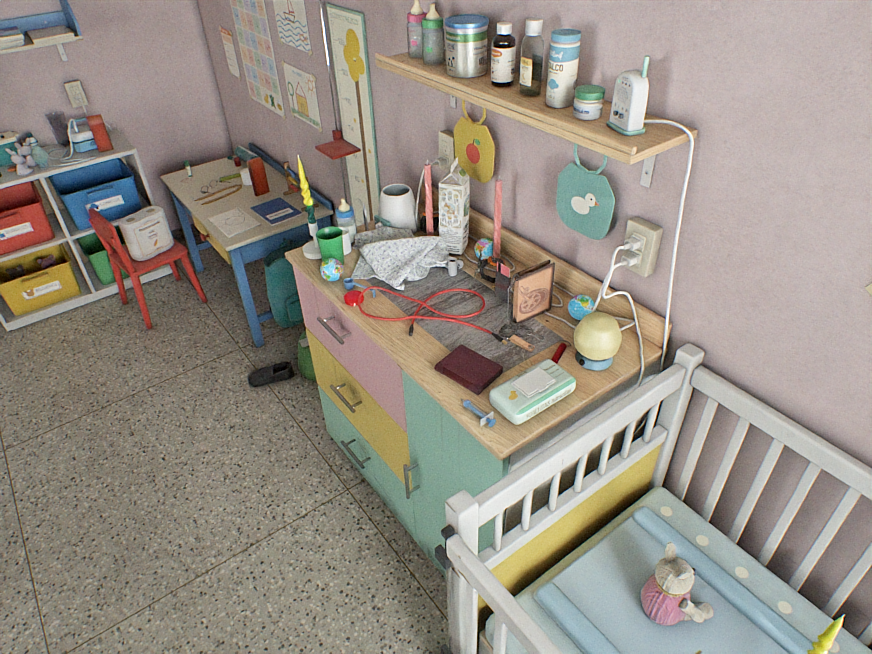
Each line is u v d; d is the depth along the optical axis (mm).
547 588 1279
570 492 1323
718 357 1309
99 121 2841
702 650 1189
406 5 1712
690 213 1226
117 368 2770
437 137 1842
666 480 1603
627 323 1456
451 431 1356
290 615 1844
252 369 2729
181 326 2999
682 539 1355
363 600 1873
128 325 3022
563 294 1581
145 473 2291
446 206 1661
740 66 1032
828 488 1212
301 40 2317
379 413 1711
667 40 1121
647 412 1534
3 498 2223
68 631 1828
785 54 967
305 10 2203
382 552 1998
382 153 2155
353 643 1772
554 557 1427
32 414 2559
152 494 2214
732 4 1002
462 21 1394
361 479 2232
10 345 2933
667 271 1331
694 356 1310
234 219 2647
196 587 1926
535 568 1389
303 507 2147
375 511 2123
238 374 2707
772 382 1224
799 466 1248
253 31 2657
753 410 1237
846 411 1118
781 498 1318
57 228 3036
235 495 2198
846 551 1234
